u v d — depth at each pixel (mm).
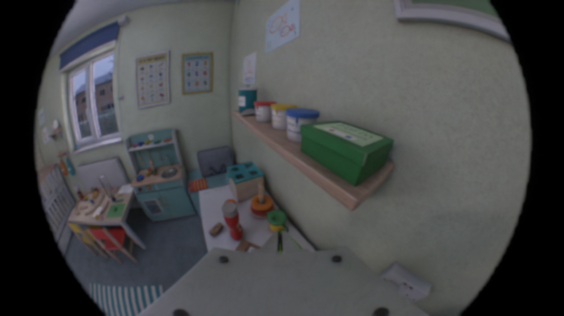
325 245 406
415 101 157
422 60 125
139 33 612
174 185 1060
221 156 1364
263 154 767
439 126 126
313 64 345
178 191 1084
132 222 825
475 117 64
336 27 249
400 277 130
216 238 447
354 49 232
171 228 1003
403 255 163
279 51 472
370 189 148
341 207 335
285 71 463
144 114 952
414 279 106
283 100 506
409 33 125
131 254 448
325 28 276
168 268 590
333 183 162
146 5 485
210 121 1383
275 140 294
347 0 194
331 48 281
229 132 1539
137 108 877
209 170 1311
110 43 402
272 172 700
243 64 867
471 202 62
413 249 146
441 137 124
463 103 81
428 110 139
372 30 183
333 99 315
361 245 273
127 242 571
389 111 204
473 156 70
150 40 727
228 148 1417
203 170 1272
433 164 139
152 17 617
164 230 945
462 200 80
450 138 110
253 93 578
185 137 1279
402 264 158
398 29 139
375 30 178
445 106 111
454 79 86
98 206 410
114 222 425
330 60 294
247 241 455
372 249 241
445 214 105
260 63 631
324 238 408
